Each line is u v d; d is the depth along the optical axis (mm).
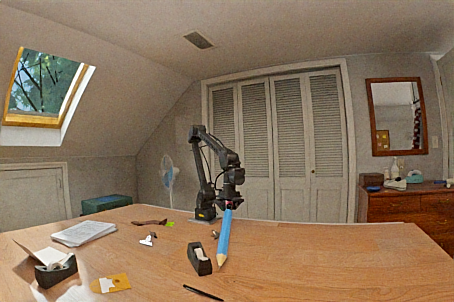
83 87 1576
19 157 1475
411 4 824
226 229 763
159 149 2769
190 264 669
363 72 1675
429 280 348
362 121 1699
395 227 766
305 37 1497
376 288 407
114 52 1511
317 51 1731
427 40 1156
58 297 375
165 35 1435
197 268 592
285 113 2091
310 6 1091
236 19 1285
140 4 1027
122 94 1947
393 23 1084
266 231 969
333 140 1860
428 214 1054
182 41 1556
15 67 1034
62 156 1942
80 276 505
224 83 2375
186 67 2107
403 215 1152
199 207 1152
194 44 1622
